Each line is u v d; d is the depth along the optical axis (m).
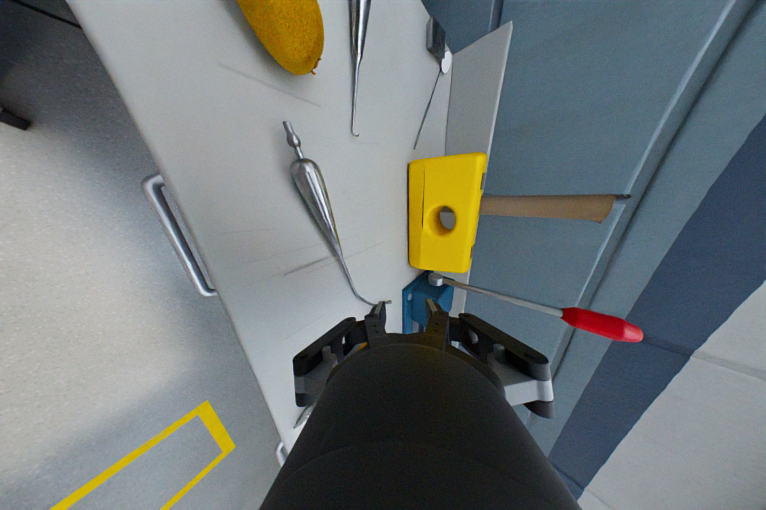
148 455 0.703
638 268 0.265
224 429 0.886
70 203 0.487
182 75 0.096
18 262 0.459
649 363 0.287
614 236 0.271
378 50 0.191
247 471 1.028
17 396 0.497
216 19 0.102
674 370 0.274
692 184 0.222
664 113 0.220
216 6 0.101
